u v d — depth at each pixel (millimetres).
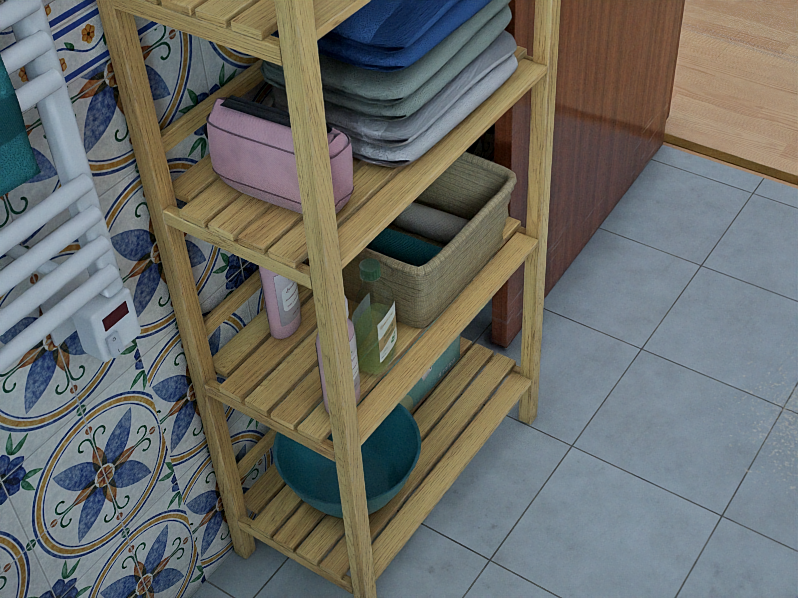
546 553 1975
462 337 2187
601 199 2534
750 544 1970
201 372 1663
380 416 1603
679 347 2320
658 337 2343
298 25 1103
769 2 3313
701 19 3259
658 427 2169
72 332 1434
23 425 1431
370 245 1826
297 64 1136
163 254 1518
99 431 1565
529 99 1975
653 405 2210
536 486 2081
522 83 1609
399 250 1801
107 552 1686
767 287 2437
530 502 2056
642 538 1989
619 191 2632
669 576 1931
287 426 1609
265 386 1655
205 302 1664
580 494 2064
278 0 1096
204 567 1945
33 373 1411
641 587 1918
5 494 1449
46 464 1496
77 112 1313
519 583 1934
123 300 1361
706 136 2845
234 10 1172
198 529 1882
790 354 2292
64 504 1559
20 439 1436
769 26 3215
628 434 2160
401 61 1356
